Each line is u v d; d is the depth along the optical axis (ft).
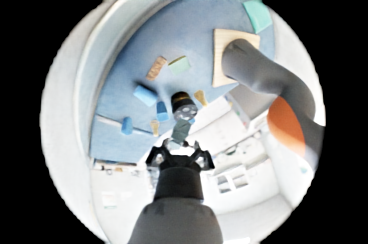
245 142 5.473
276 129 0.535
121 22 0.229
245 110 2.410
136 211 3.957
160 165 0.468
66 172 0.201
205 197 6.908
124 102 1.271
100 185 3.316
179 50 0.885
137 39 0.629
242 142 5.726
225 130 6.739
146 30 0.577
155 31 0.617
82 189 0.626
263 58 0.574
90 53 0.202
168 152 0.558
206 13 0.496
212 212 0.198
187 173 0.349
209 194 6.837
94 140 1.463
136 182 5.766
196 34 0.737
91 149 1.530
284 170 2.398
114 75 0.859
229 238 1.572
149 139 2.449
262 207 2.849
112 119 1.502
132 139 2.120
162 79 1.181
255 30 0.587
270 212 1.679
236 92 2.767
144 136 2.270
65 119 0.239
